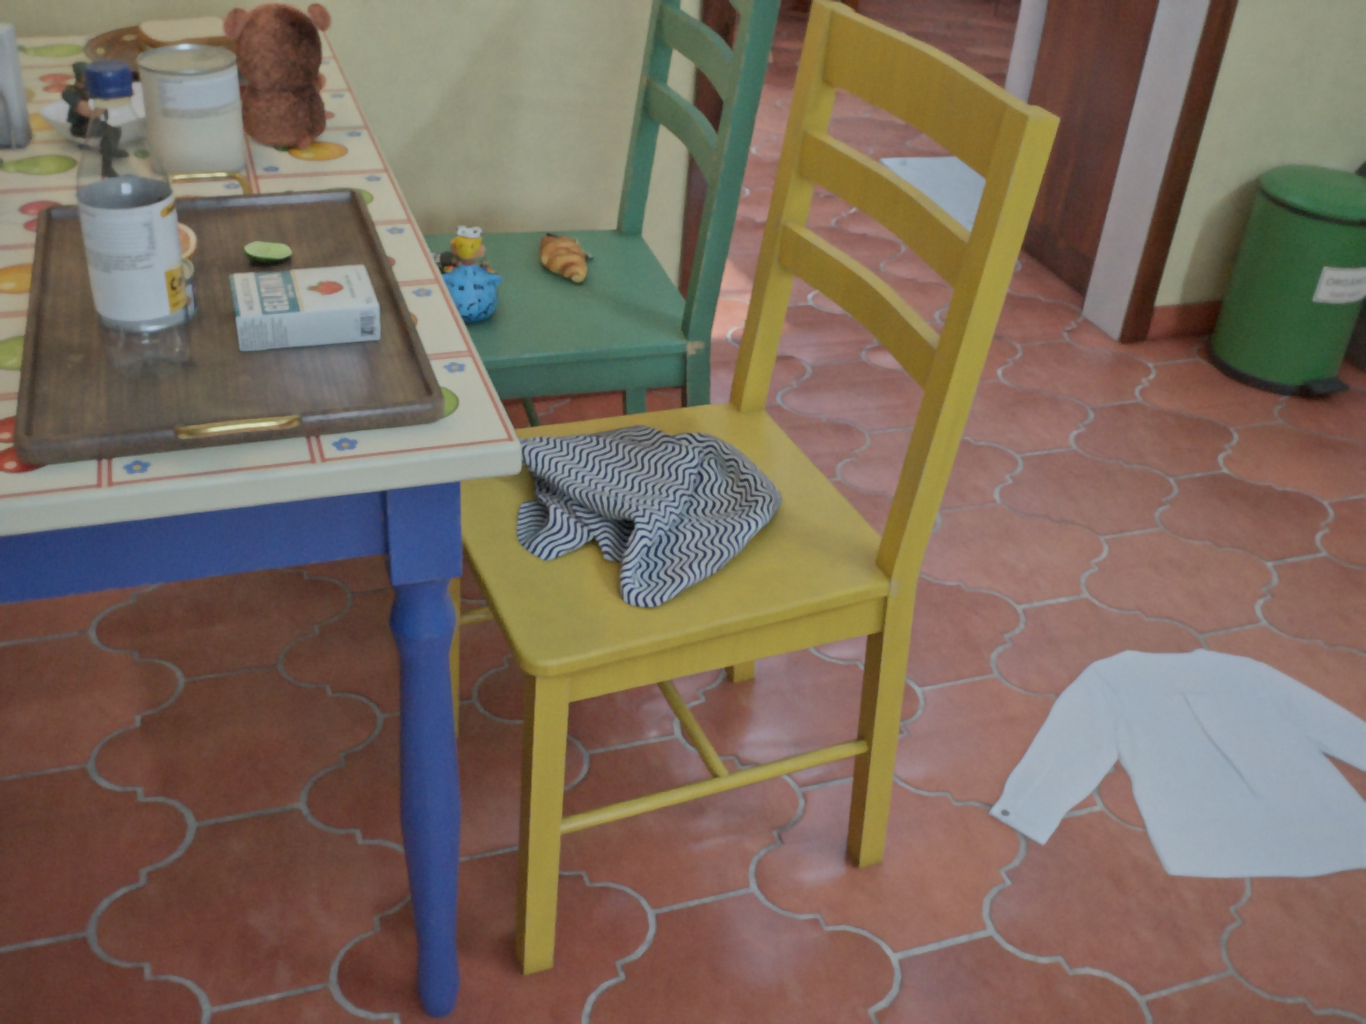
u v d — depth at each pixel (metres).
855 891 1.666
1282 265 2.771
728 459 1.574
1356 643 2.168
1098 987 1.571
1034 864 1.724
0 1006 1.435
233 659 1.932
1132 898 1.688
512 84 2.274
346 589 2.092
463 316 1.843
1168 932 1.647
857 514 1.537
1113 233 3.012
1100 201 3.106
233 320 1.161
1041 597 2.209
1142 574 2.286
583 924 1.593
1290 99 2.843
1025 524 2.387
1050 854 1.740
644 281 2.020
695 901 1.638
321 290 1.150
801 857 1.706
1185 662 2.088
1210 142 2.833
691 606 1.373
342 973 1.509
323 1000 1.478
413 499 1.085
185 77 1.377
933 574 2.239
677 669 1.386
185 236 1.241
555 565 1.413
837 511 1.539
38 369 1.063
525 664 1.292
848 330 2.986
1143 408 2.788
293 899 1.589
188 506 0.976
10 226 1.309
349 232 1.336
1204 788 1.856
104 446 0.972
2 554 1.012
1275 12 2.709
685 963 1.558
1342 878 1.740
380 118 2.230
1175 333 3.083
